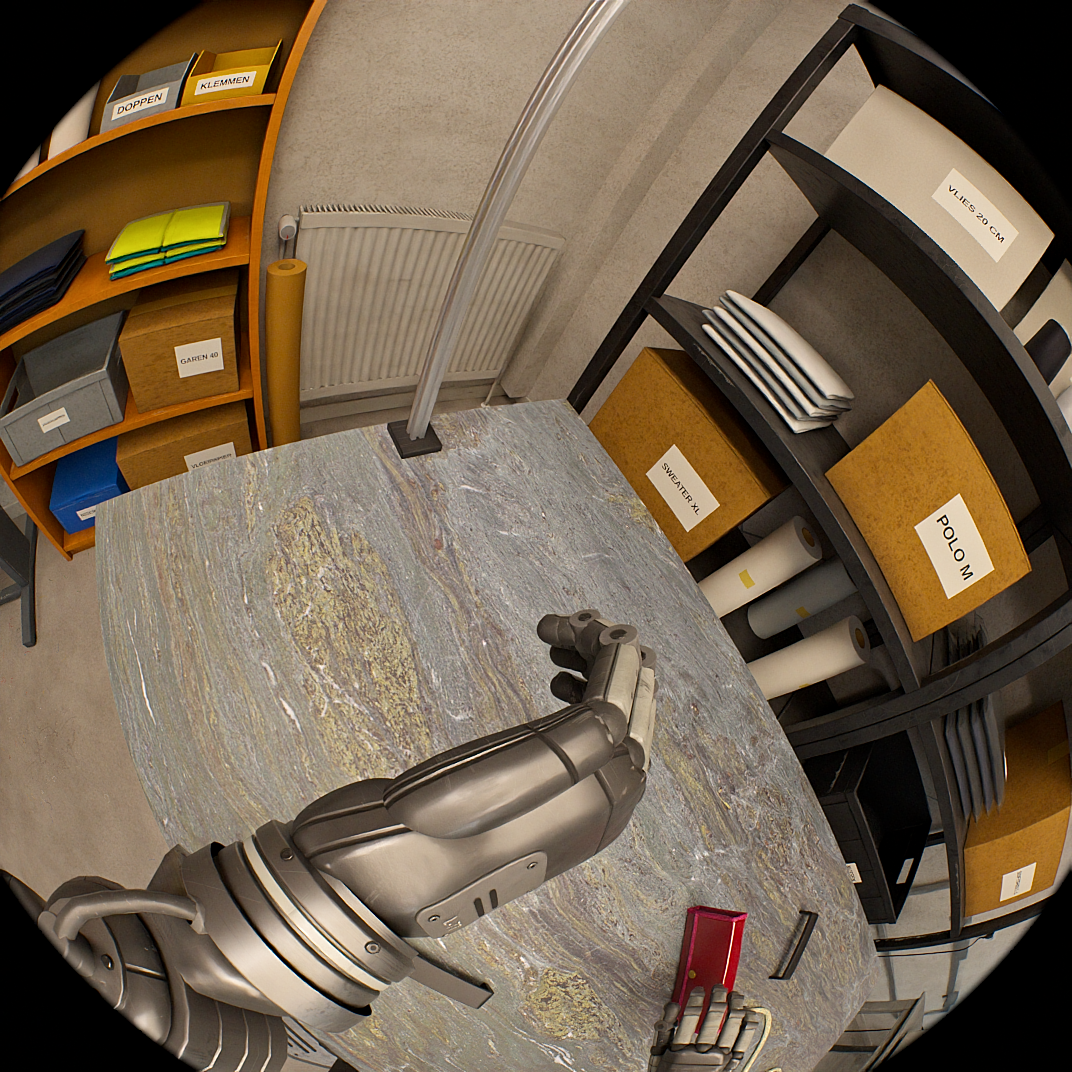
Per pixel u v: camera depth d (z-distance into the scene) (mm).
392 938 61
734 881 377
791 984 274
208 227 433
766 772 490
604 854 357
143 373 556
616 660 125
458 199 878
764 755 505
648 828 389
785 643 967
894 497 478
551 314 1380
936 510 417
